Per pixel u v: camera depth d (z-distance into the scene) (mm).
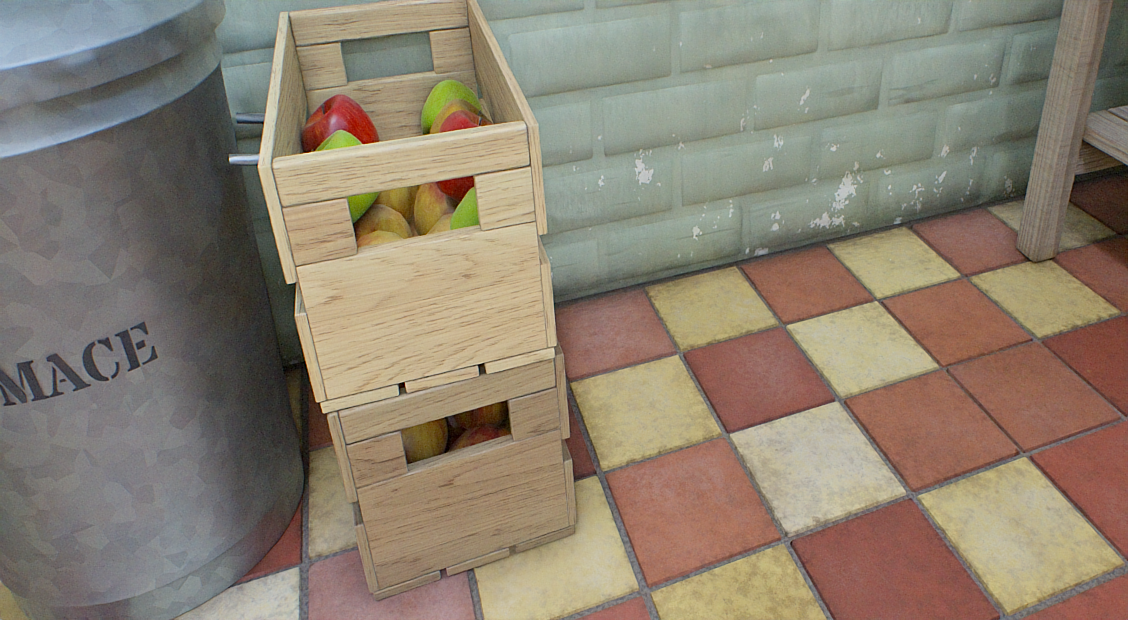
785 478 893
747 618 757
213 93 678
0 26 528
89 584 709
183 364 680
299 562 807
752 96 1132
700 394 1007
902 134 1255
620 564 805
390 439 703
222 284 702
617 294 1169
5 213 558
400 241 644
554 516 811
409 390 692
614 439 940
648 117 1084
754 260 1235
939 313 1136
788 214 1236
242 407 747
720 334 1097
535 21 980
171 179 635
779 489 880
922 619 757
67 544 685
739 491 879
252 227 766
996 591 781
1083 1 1073
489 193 645
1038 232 1216
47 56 532
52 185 568
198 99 654
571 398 1000
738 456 924
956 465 909
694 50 1070
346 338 653
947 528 841
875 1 1141
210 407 713
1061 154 1161
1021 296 1168
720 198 1180
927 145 1282
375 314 653
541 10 975
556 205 1087
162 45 595
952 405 986
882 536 832
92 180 584
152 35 586
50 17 546
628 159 1101
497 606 766
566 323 1114
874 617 758
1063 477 896
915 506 863
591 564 805
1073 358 1059
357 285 638
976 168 1341
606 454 922
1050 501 869
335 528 838
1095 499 871
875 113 1222
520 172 647
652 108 1081
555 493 800
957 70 1244
